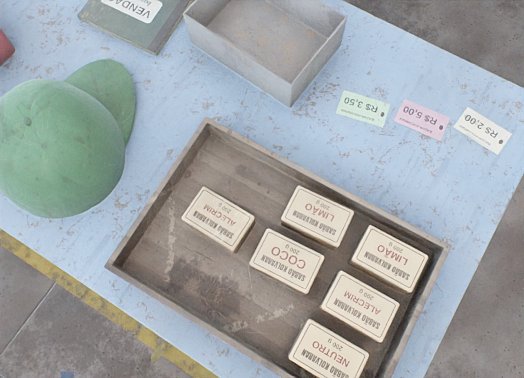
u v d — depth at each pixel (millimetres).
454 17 1608
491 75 667
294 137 645
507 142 636
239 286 577
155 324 573
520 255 1359
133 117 649
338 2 710
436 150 634
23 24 709
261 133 648
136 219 568
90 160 566
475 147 635
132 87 655
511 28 1589
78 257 600
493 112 650
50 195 566
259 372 554
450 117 649
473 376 1264
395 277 539
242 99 664
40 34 703
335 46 661
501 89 660
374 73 672
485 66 1548
